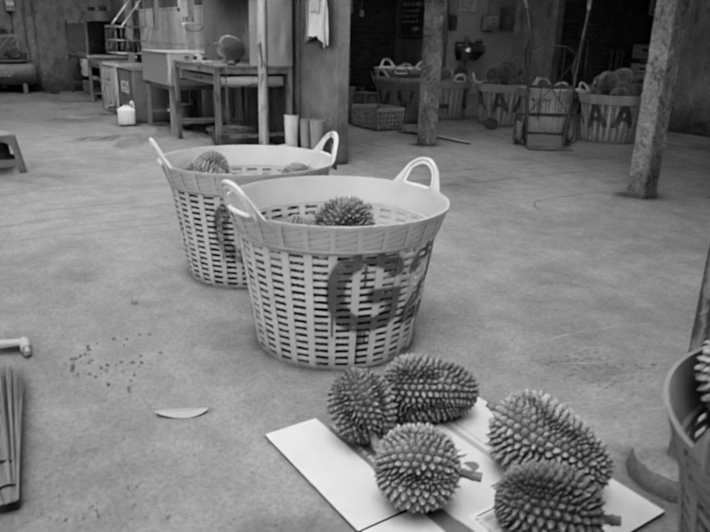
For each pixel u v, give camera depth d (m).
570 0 9.825
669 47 4.180
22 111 8.253
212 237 2.660
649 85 4.320
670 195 4.620
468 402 1.757
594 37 9.286
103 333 2.287
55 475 1.554
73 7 10.826
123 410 1.827
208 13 6.303
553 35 9.296
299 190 2.465
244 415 1.819
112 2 10.851
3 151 4.948
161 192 4.308
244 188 2.297
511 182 4.902
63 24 10.822
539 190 4.664
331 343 2.026
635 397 1.967
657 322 2.502
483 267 3.054
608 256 3.261
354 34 12.024
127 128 7.066
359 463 1.615
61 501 1.469
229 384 1.977
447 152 6.122
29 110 8.372
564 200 4.390
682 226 3.838
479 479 1.422
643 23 10.742
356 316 1.992
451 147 6.410
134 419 1.786
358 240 1.863
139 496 1.492
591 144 6.841
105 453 1.640
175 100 6.375
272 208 2.395
